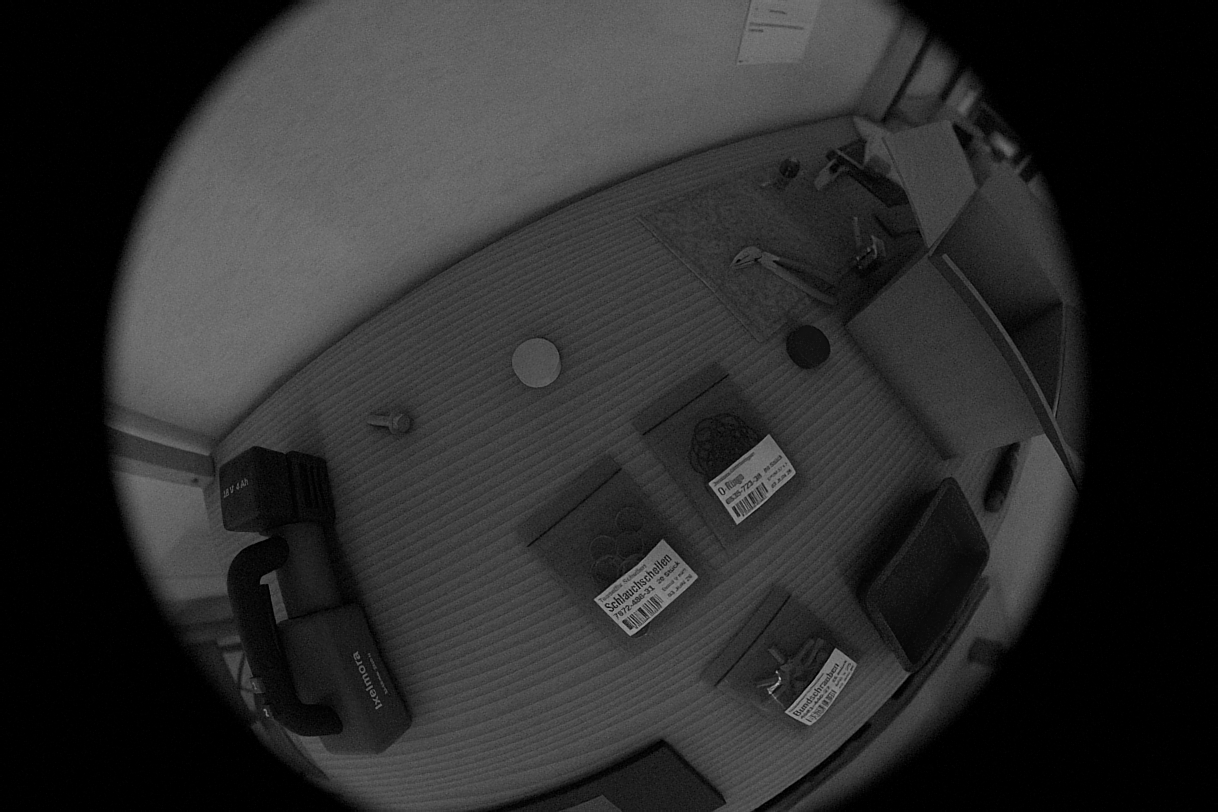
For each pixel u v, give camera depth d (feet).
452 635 0.883
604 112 1.220
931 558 0.884
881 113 1.928
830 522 0.980
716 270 1.325
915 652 0.695
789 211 1.467
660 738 0.748
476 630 0.892
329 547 0.970
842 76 1.630
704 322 1.252
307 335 1.216
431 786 0.641
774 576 0.931
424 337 1.256
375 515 1.018
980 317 0.592
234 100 0.403
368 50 0.556
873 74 1.724
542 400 1.157
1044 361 0.713
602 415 1.135
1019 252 0.871
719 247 1.370
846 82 1.713
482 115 0.962
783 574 0.931
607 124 1.286
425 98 0.793
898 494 0.994
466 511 1.029
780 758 0.673
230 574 0.544
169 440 0.905
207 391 0.968
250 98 0.435
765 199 1.494
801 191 1.532
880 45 1.393
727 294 1.282
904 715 2.090
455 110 0.889
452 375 1.196
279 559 0.723
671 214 1.443
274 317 1.029
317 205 0.847
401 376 1.200
